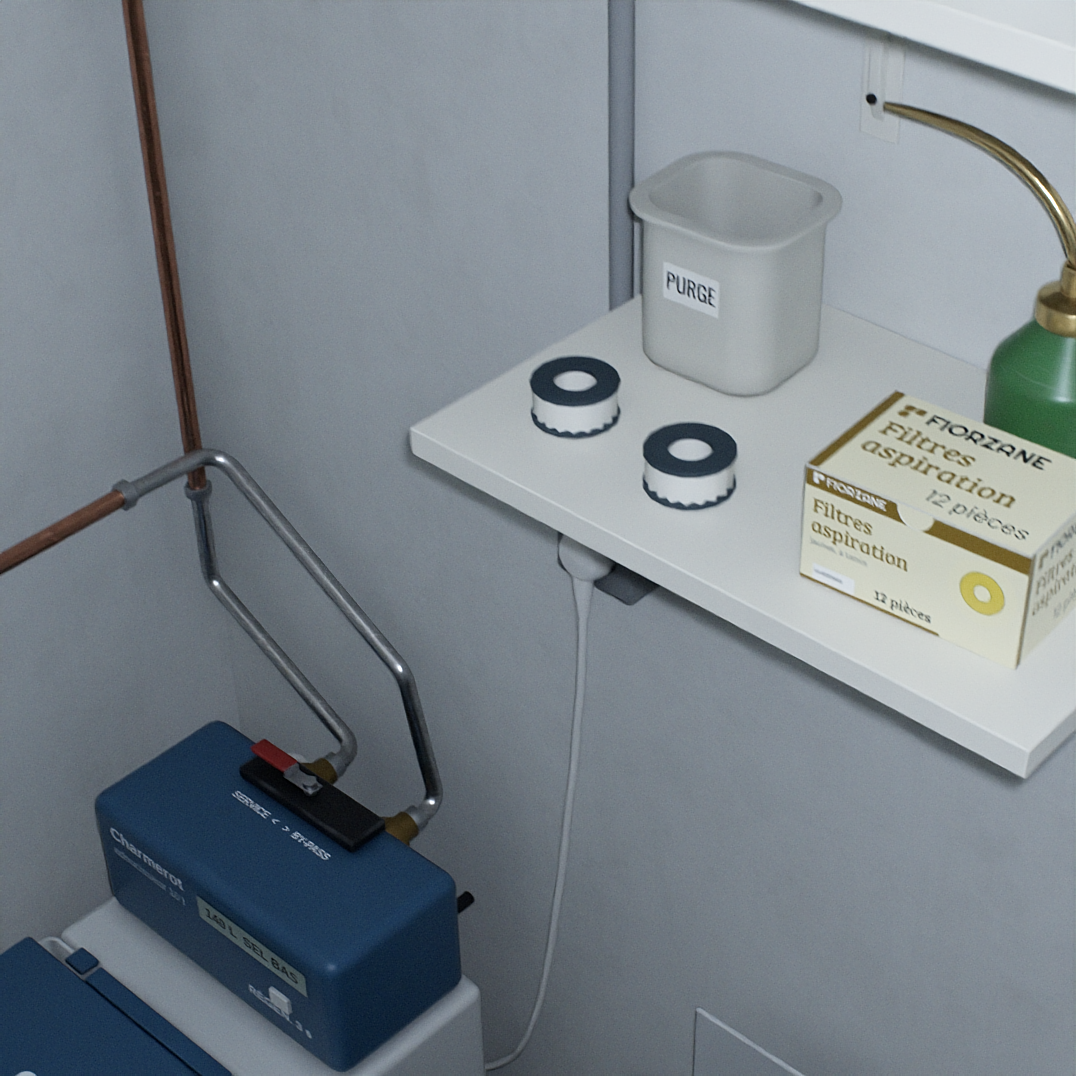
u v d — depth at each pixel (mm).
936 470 1035
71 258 1705
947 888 1474
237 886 1722
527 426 1198
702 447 1147
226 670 2057
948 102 1162
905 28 835
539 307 1488
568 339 1270
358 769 1979
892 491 1022
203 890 1737
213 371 1829
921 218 1214
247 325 1758
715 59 1266
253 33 1568
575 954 1864
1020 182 1154
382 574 1792
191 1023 1781
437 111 1465
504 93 1409
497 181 1456
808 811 1542
